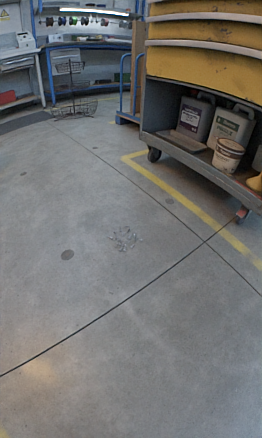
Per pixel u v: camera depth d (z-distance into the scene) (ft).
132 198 2.681
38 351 1.396
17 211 2.458
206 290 1.843
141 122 2.778
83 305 1.703
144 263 2.022
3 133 4.780
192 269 1.995
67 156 3.486
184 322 1.636
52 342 1.462
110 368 1.366
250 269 2.012
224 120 2.308
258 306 1.720
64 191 2.747
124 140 4.036
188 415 1.117
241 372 1.317
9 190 2.779
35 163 3.335
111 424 1.071
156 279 1.915
